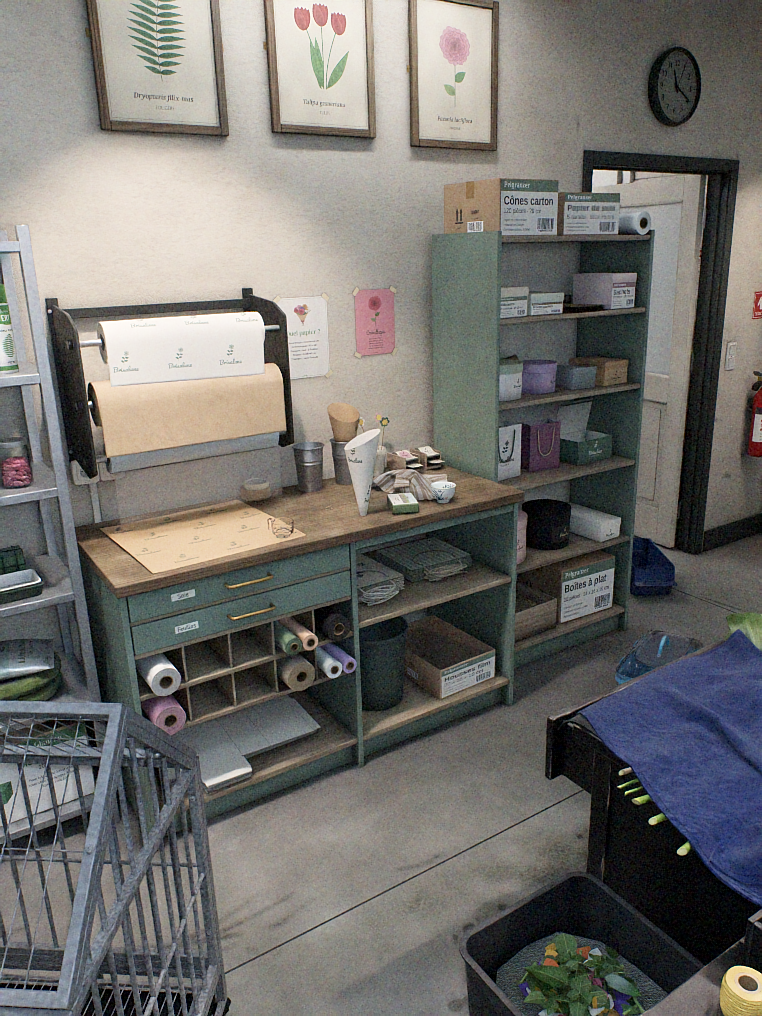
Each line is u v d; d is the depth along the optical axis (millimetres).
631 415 3507
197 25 2515
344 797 2680
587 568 3606
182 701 2457
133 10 2406
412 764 2844
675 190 4298
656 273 4529
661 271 4496
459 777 2766
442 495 2772
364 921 2177
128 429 2395
